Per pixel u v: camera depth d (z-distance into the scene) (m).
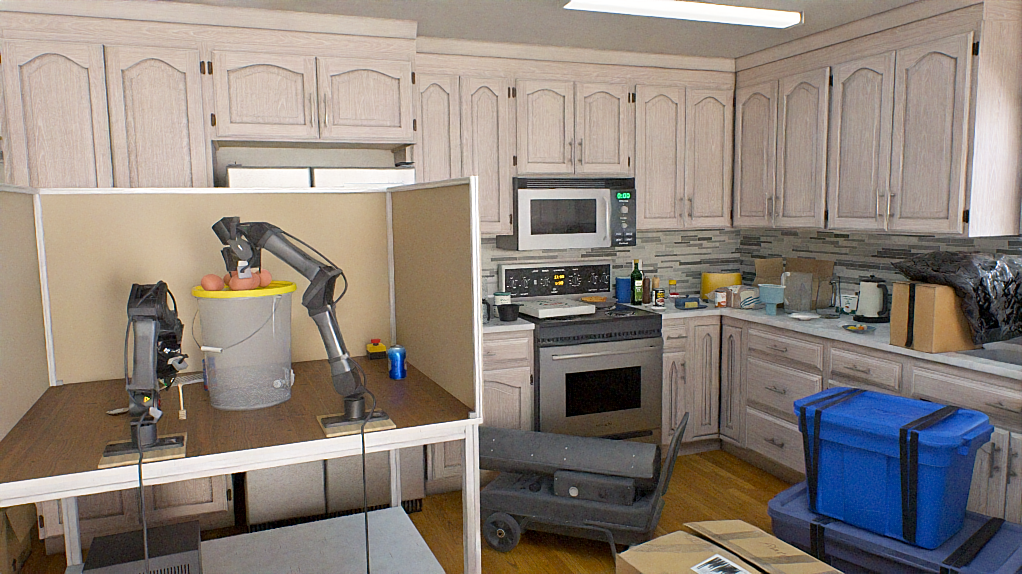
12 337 2.149
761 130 4.250
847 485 2.478
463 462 2.157
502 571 3.009
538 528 3.151
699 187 4.446
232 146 3.749
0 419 1.981
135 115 3.075
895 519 2.377
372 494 3.413
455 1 3.116
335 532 2.881
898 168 3.374
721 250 4.949
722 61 4.394
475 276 2.074
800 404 2.565
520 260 4.434
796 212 4.021
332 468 3.333
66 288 2.596
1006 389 2.665
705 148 4.432
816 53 3.847
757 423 3.985
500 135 3.959
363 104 3.404
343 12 3.264
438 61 3.822
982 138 3.054
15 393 2.144
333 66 3.338
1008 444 2.665
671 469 3.288
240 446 1.897
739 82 4.451
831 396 2.660
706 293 4.525
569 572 2.993
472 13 3.313
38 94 2.945
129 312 1.911
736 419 4.193
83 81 3.000
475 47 3.854
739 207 4.485
